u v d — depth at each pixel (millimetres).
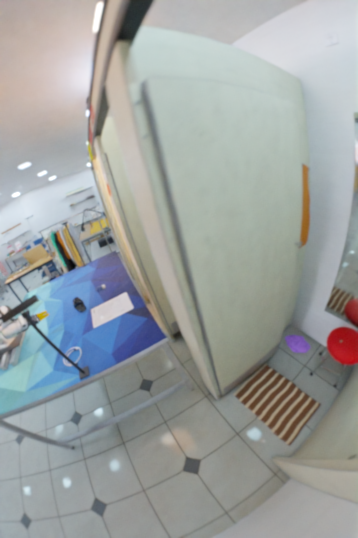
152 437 903
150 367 1490
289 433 749
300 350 1281
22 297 3162
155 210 398
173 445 842
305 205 859
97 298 1221
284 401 968
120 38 179
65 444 725
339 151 663
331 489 169
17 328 728
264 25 480
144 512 404
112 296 1212
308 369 1127
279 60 595
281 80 530
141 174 379
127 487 554
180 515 394
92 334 903
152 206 405
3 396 487
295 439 704
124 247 1918
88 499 424
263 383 1149
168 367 1469
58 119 1201
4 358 685
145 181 376
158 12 379
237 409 1020
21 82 486
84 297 1261
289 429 774
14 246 4243
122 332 895
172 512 412
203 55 345
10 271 4336
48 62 462
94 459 713
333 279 1020
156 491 542
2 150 1106
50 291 1453
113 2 119
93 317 1036
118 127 386
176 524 338
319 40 364
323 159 765
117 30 157
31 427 840
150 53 281
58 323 1020
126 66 223
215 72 389
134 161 385
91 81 437
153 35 255
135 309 1050
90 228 3871
